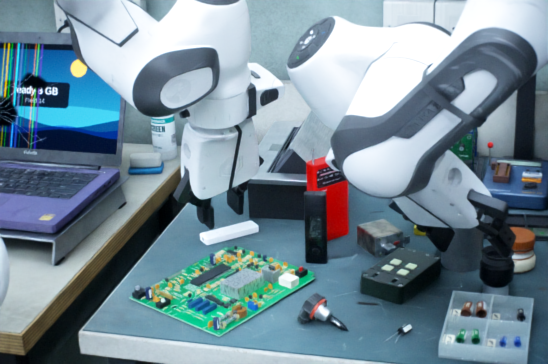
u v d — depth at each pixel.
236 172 1.327
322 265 1.335
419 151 0.880
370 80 0.944
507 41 0.765
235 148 1.297
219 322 1.175
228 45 1.164
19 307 1.293
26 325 1.248
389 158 0.894
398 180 0.911
